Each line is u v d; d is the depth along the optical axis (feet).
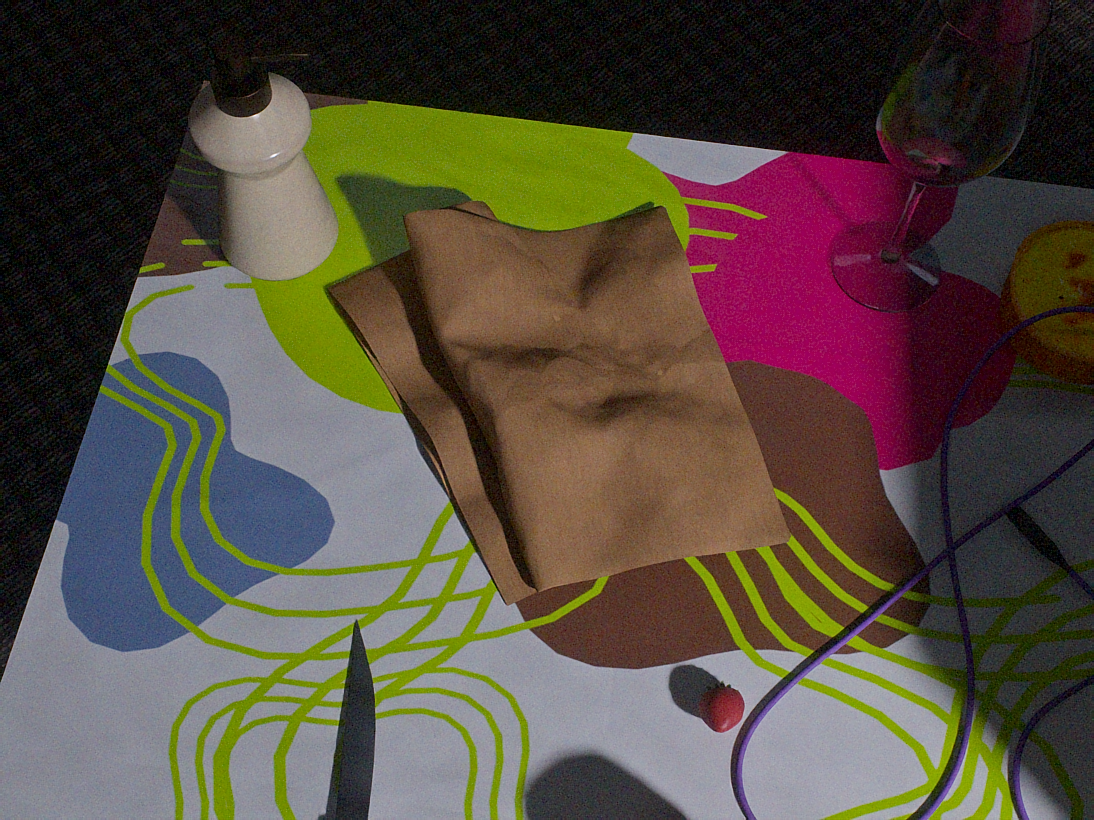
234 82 2.440
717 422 2.689
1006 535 2.618
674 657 2.495
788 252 2.909
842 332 2.820
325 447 2.678
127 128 6.107
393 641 2.500
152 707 2.436
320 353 2.775
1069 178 6.072
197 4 6.451
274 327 2.801
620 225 2.911
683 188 2.981
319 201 2.745
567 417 2.597
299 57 2.407
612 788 2.385
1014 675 2.491
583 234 2.915
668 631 2.518
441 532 2.600
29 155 6.028
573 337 2.765
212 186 2.961
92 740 2.407
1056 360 2.714
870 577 2.574
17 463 5.342
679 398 2.722
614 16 6.463
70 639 2.491
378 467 2.660
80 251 5.801
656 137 3.045
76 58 6.287
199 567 2.559
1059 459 2.695
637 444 2.597
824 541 2.605
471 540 2.594
